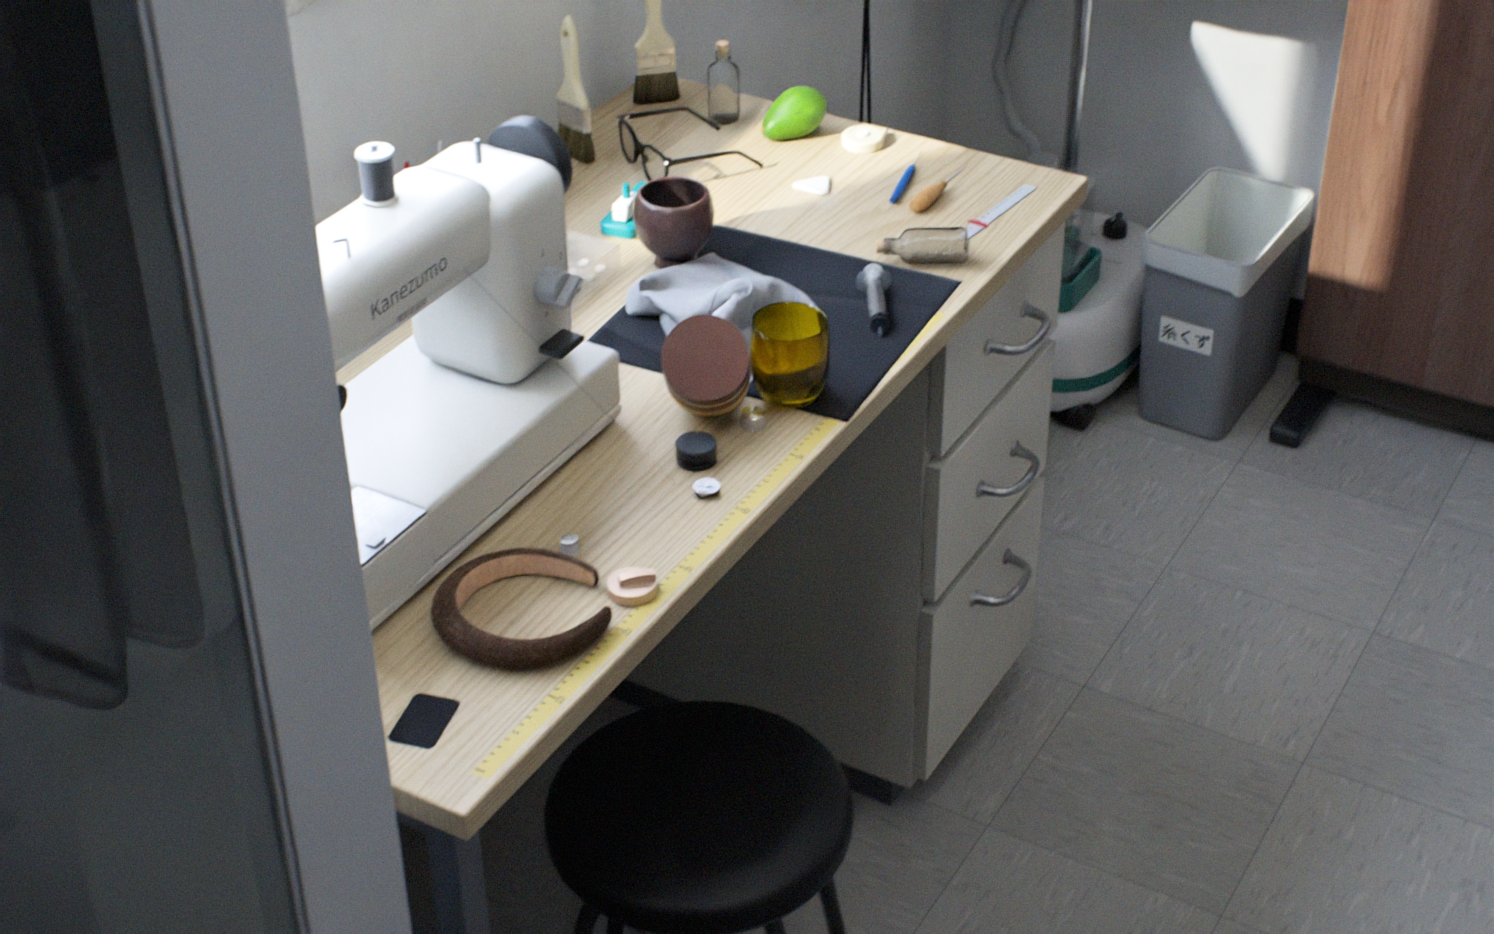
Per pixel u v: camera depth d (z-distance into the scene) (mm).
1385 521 3286
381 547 1818
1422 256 3265
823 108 2625
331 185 2357
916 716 2659
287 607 1407
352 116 2356
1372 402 3562
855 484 2520
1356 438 3474
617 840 2080
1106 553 3221
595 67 2762
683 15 2920
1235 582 3161
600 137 2650
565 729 1773
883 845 2716
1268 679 2980
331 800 1515
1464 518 3291
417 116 2459
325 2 2265
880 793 2773
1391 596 3133
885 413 2444
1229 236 3579
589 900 2054
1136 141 3650
